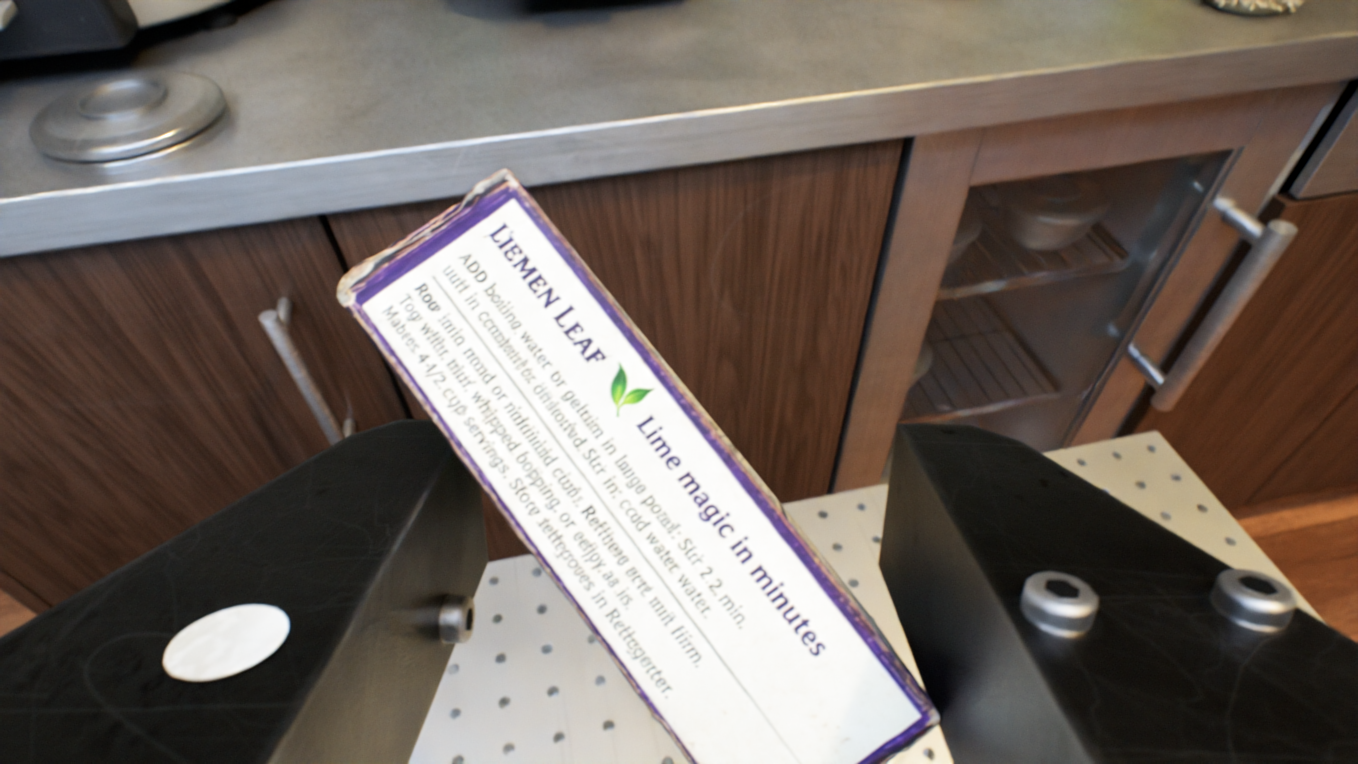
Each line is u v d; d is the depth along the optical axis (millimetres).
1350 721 61
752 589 92
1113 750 58
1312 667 66
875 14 609
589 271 97
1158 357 868
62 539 694
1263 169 684
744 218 590
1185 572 78
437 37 597
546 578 471
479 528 114
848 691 90
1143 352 855
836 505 503
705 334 674
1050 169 633
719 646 91
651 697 91
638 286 618
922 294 711
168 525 710
